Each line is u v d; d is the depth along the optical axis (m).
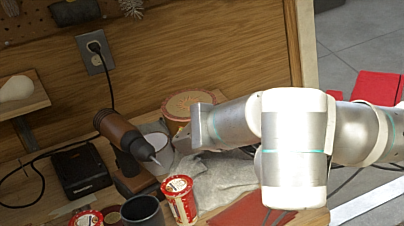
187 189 1.304
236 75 1.818
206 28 1.675
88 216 1.250
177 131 1.594
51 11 1.376
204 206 1.403
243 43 1.769
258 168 0.994
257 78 1.868
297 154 0.864
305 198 0.873
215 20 1.677
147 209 1.331
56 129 1.597
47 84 1.517
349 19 4.041
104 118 1.312
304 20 1.826
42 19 1.404
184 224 1.363
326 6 4.123
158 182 1.412
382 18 4.039
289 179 0.866
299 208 0.875
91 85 1.583
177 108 1.601
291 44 1.867
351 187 2.792
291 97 0.859
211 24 1.677
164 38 1.622
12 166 1.551
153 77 1.669
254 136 1.171
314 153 0.876
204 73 1.753
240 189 1.452
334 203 2.715
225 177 1.482
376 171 2.872
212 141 1.247
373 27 3.948
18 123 1.528
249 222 1.370
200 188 1.444
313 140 0.874
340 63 3.620
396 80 3.447
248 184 1.456
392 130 1.027
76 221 1.239
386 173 2.859
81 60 1.531
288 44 1.864
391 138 1.025
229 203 1.427
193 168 1.455
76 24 1.397
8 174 1.519
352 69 3.565
